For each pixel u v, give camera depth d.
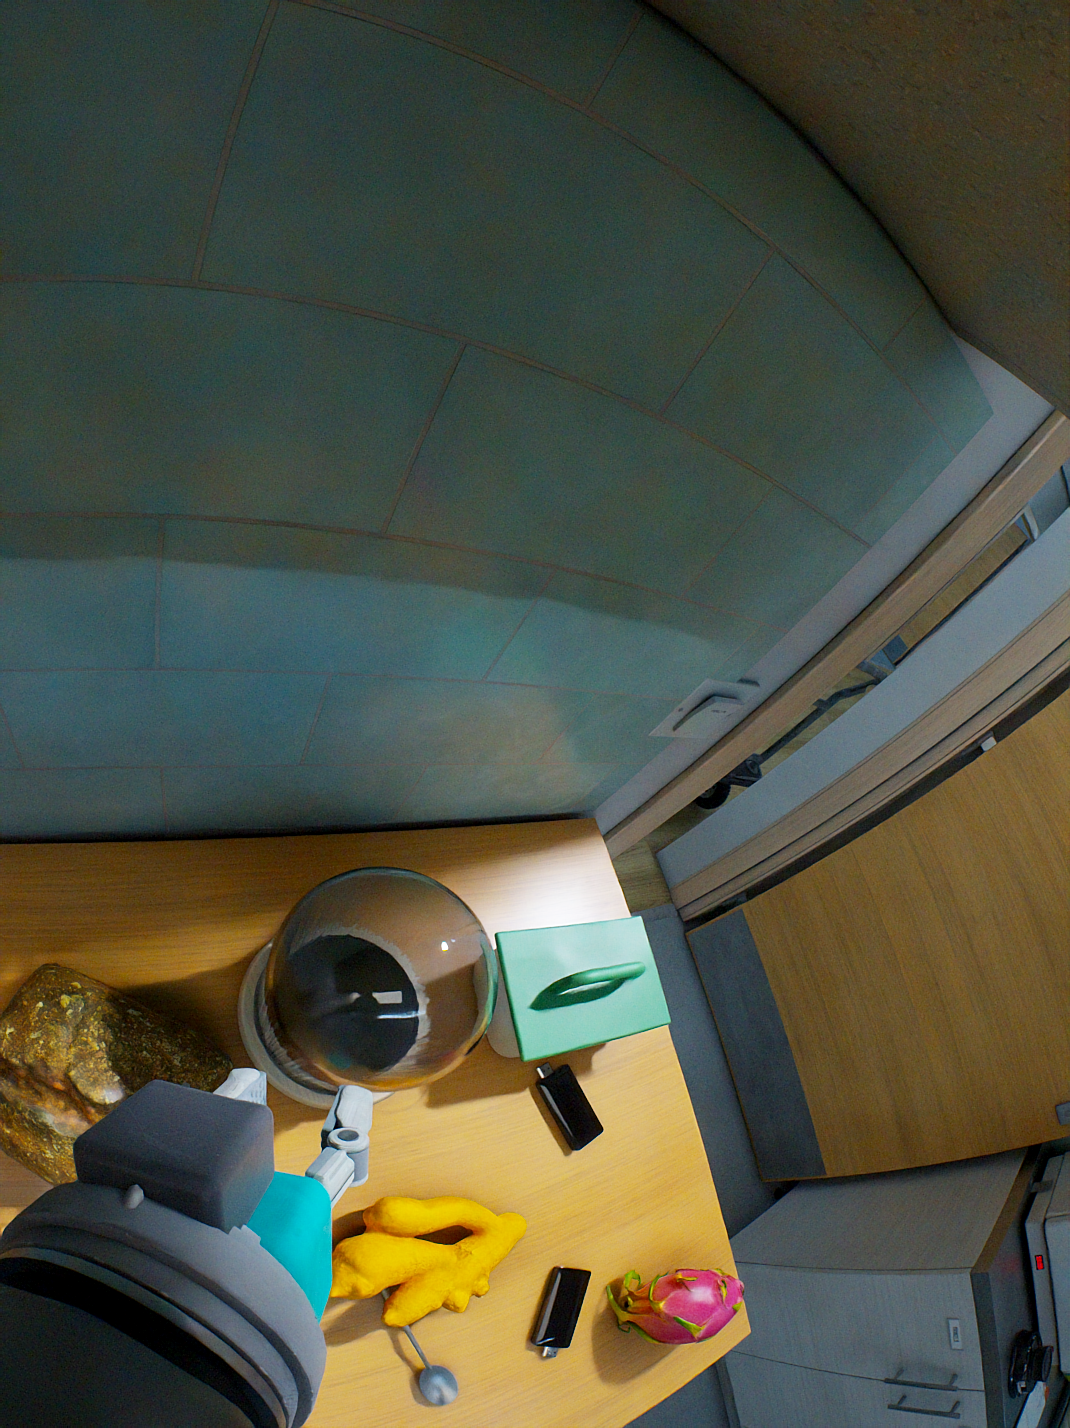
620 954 0.462
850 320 0.168
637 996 0.445
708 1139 1.395
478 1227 0.333
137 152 0.083
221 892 0.430
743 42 0.060
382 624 0.302
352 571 0.264
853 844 1.236
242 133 0.088
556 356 0.184
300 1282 0.080
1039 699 0.860
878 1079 1.083
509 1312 0.317
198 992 0.382
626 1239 0.379
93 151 0.077
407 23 0.066
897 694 1.122
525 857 0.562
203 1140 0.089
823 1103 1.221
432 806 0.516
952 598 4.137
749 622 0.377
